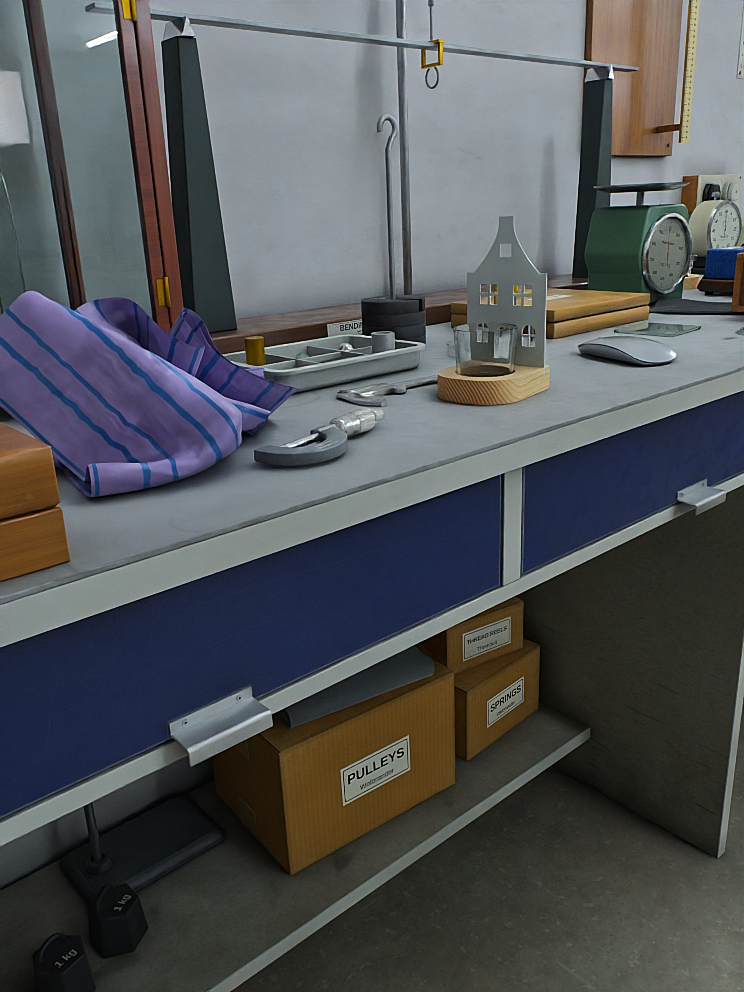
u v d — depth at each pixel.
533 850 1.314
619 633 1.317
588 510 0.741
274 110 1.151
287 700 0.553
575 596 1.367
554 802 1.416
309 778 1.101
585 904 1.209
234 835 1.203
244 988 1.102
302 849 1.125
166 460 0.538
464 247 1.449
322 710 1.111
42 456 0.409
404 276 1.317
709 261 1.401
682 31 1.719
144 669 0.477
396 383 0.804
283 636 0.540
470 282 0.780
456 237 1.431
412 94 1.301
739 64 1.883
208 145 0.967
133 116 0.741
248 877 1.126
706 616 1.191
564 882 1.250
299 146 1.190
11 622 0.400
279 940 1.027
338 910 1.084
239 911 1.072
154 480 0.528
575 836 1.339
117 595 0.434
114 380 0.549
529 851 1.312
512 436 0.624
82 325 0.554
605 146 1.442
